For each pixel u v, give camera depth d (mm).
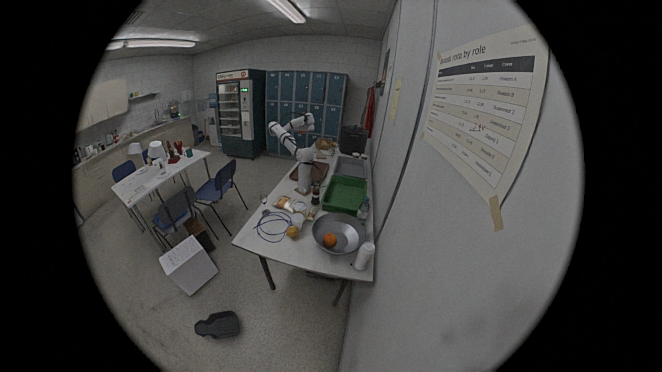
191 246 1012
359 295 949
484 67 191
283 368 652
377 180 1338
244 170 2910
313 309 1109
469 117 259
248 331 849
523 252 103
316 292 1250
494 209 173
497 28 128
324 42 2581
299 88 2710
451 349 136
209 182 1716
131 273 802
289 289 1243
